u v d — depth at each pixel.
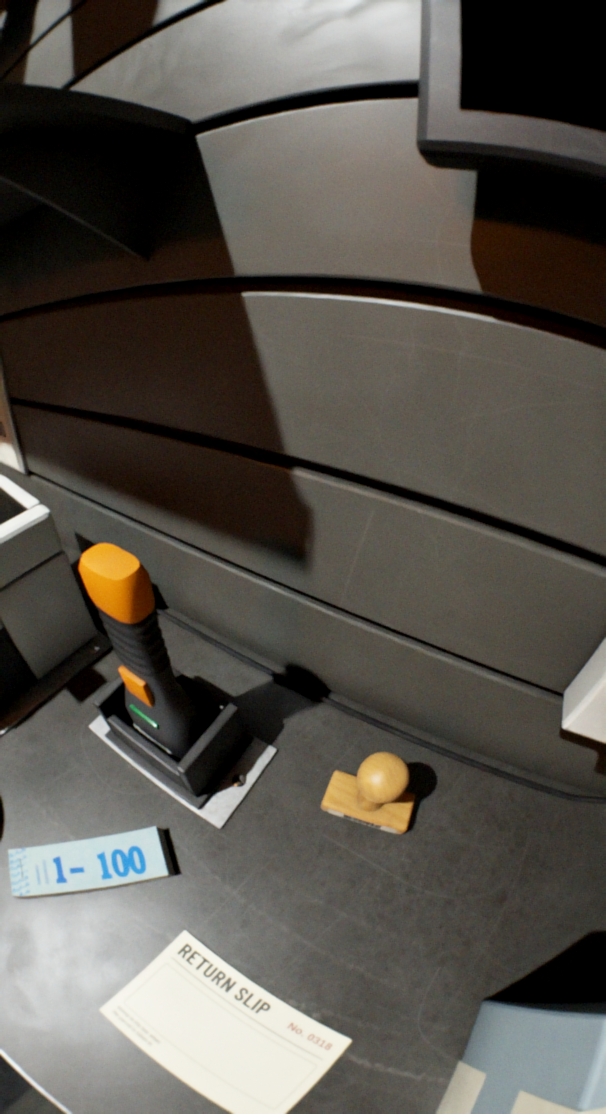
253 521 0.268
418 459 0.187
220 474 0.261
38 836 0.198
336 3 0.067
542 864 0.199
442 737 0.287
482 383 0.153
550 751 0.237
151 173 0.161
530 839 0.217
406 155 0.111
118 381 0.265
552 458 0.153
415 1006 0.129
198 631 0.370
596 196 0.086
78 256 0.219
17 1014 0.087
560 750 0.232
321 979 0.148
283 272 0.168
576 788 0.245
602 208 0.088
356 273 0.153
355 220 0.139
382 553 0.228
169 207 0.171
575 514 0.159
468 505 0.186
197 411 0.242
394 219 0.131
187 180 0.157
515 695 0.229
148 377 0.248
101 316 0.239
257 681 0.336
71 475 0.372
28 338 0.299
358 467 0.207
